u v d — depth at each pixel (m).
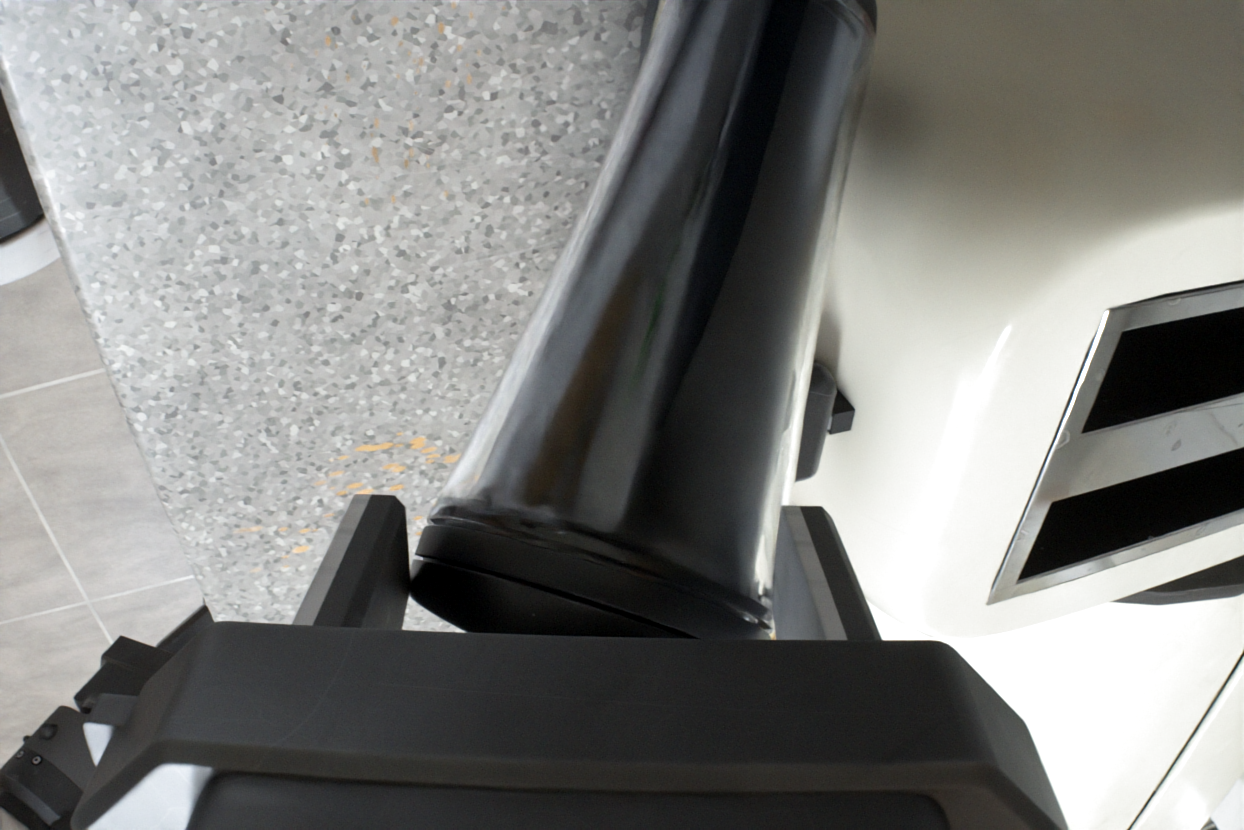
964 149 0.247
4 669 1.784
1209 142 0.241
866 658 0.134
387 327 0.424
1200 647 0.440
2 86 0.317
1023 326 0.235
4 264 1.104
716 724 0.124
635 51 0.378
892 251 0.256
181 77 0.334
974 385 0.246
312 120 0.359
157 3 0.316
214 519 0.461
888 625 0.490
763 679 0.131
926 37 0.273
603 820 0.114
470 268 0.418
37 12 0.305
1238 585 0.403
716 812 0.115
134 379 0.403
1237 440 0.296
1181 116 0.247
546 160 0.397
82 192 0.348
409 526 0.499
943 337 0.248
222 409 0.425
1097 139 0.240
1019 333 0.236
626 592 0.184
